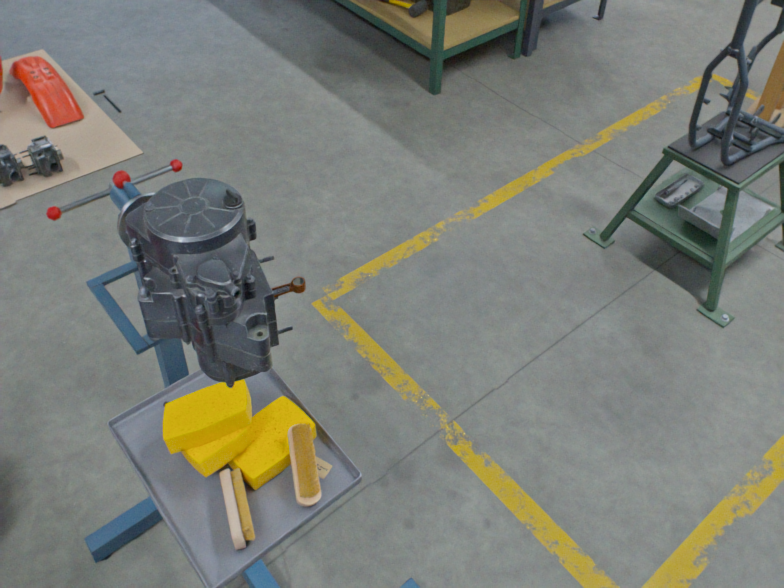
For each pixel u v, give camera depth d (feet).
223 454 4.815
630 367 8.023
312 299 8.638
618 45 13.535
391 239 9.469
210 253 3.769
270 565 6.323
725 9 14.678
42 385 7.642
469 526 6.624
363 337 8.221
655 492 6.938
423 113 11.722
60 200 9.833
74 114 11.132
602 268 9.170
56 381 7.682
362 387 7.714
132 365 7.856
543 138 11.277
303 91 12.099
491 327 8.391
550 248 9.421
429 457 7.123
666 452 7.258
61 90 11.187
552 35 13.784
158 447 5.141
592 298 8.780
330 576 6.266
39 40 12.977
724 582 6.353
